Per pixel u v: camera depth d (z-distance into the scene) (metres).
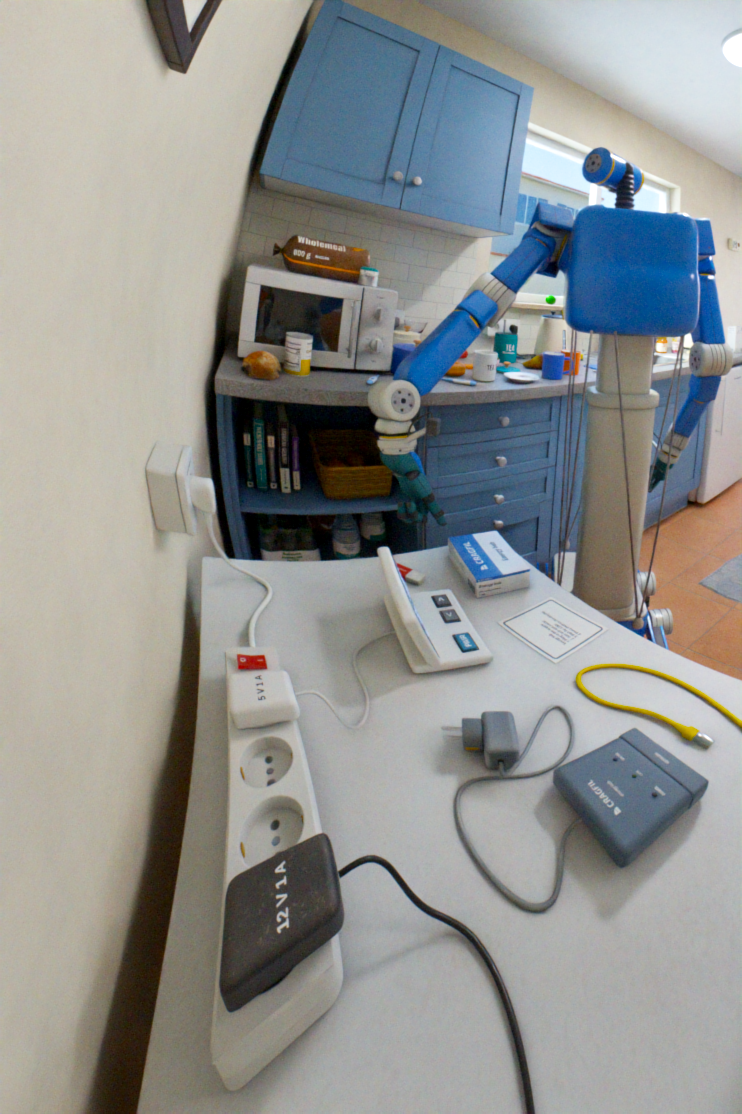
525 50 2.176
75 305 0.099
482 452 1.071
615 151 2.655
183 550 0.193
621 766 0.087
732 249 3.559
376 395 0.532
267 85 0.863
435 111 1.452
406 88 1.384
